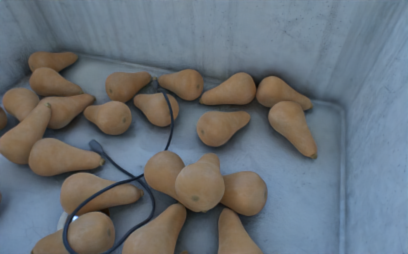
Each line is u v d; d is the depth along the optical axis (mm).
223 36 533
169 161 396
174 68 643
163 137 512
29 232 391
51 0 618
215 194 329
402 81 316
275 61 533
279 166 459
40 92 573
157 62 648
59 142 443
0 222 402
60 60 647
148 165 396
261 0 455
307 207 406
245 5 471
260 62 547
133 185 413
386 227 268
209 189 325
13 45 605
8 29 585
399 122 298
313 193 422
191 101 580
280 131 480
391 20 395
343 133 503
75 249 318
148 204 418
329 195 419
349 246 346
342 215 394
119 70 668
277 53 519
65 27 669
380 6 398
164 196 427
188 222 396
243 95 525
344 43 459
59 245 331
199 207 336
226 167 461
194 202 334
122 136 517
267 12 466
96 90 616
